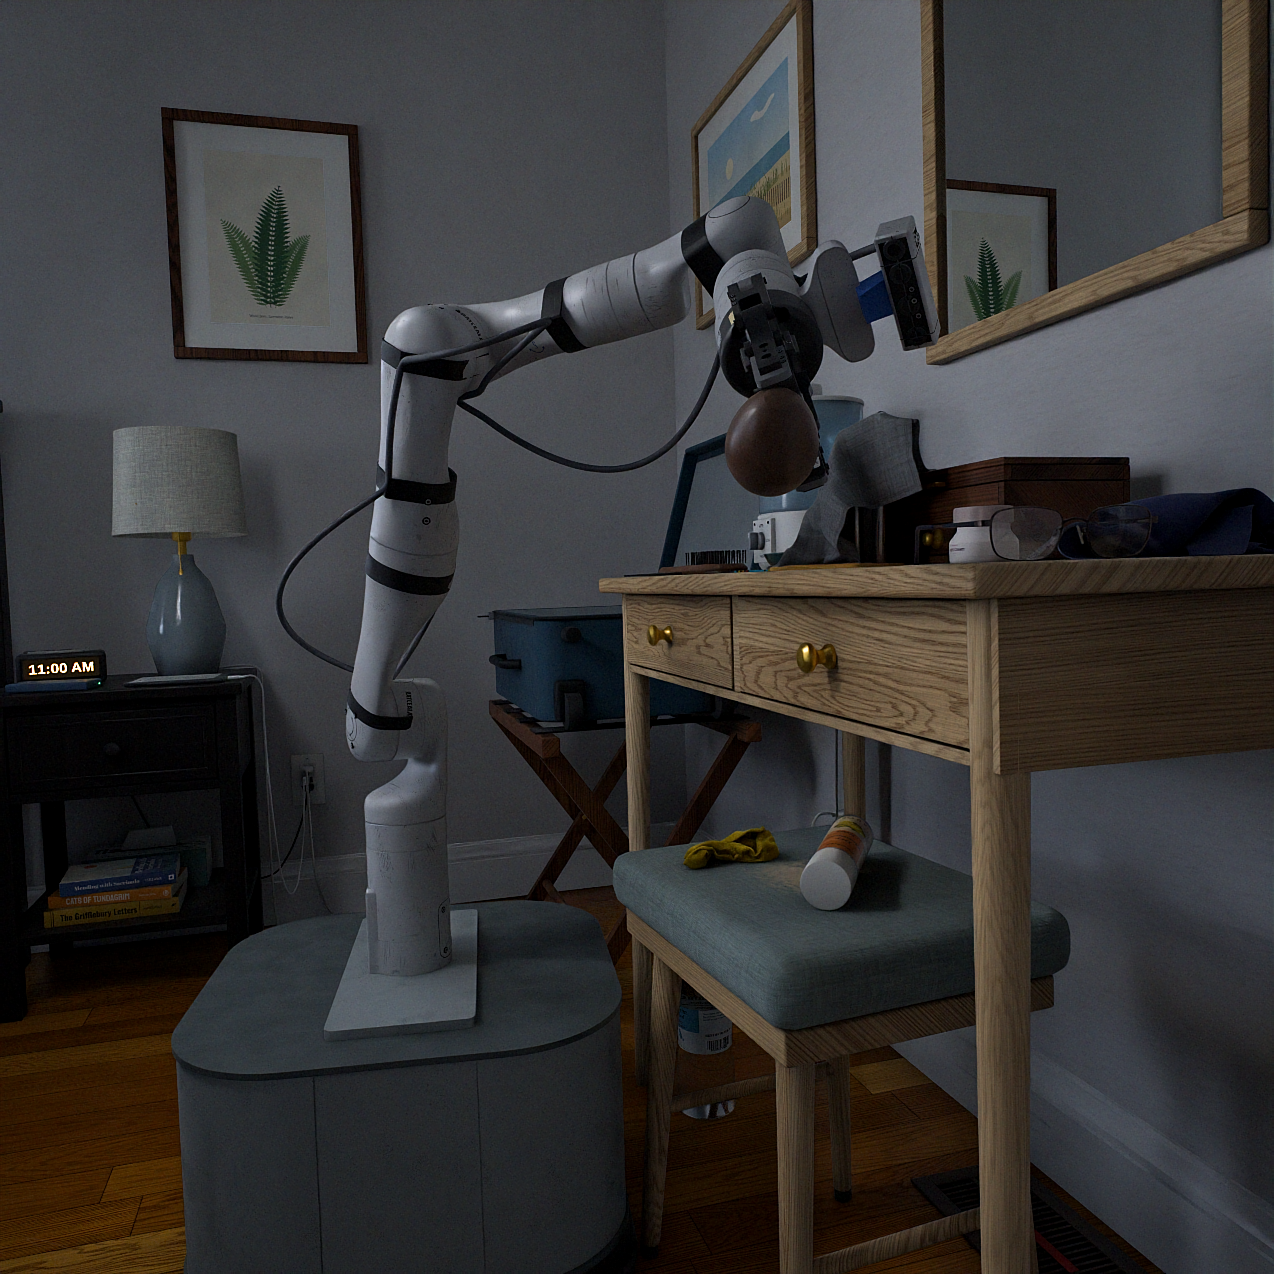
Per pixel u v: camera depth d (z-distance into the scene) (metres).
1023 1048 0.658
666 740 2.526
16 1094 1.532
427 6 2.298
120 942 2.180
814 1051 0.801
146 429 1.927
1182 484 1.019
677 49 2.374
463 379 0.970
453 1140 0.974
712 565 1.288
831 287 0.737
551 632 1.655
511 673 1.930
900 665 0.749
